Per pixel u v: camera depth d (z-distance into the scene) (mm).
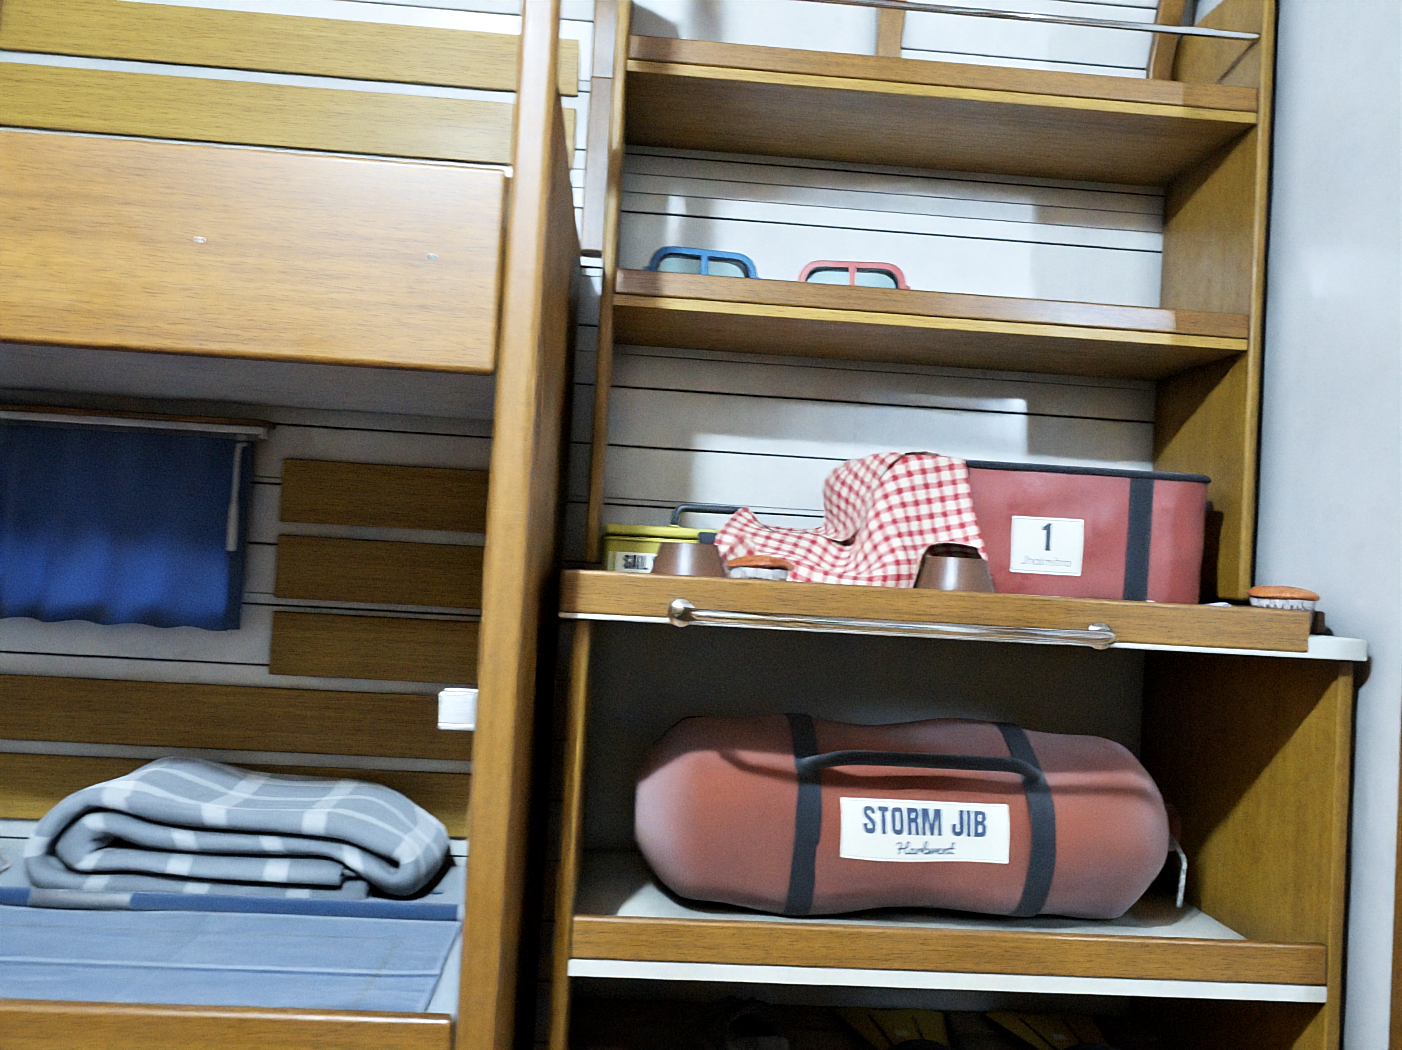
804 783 1524
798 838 1504
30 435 1815
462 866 1880
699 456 1924
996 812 1528
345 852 1593
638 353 1923
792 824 1506
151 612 1834
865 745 1576
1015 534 1612
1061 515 1617
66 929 1425
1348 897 1446
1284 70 1704
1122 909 1600
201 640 1864
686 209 1935
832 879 1519
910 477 1591
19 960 1315
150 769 1686
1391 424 1418
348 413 1890
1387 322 1437
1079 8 1946
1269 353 1699
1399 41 1446
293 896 1576
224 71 1893
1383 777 1394
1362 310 1488
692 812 1498
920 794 1531
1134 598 1625
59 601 1811
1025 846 1517
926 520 1587
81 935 1407
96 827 1575
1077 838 1511
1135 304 1980
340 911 1518
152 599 1835
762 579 1395
